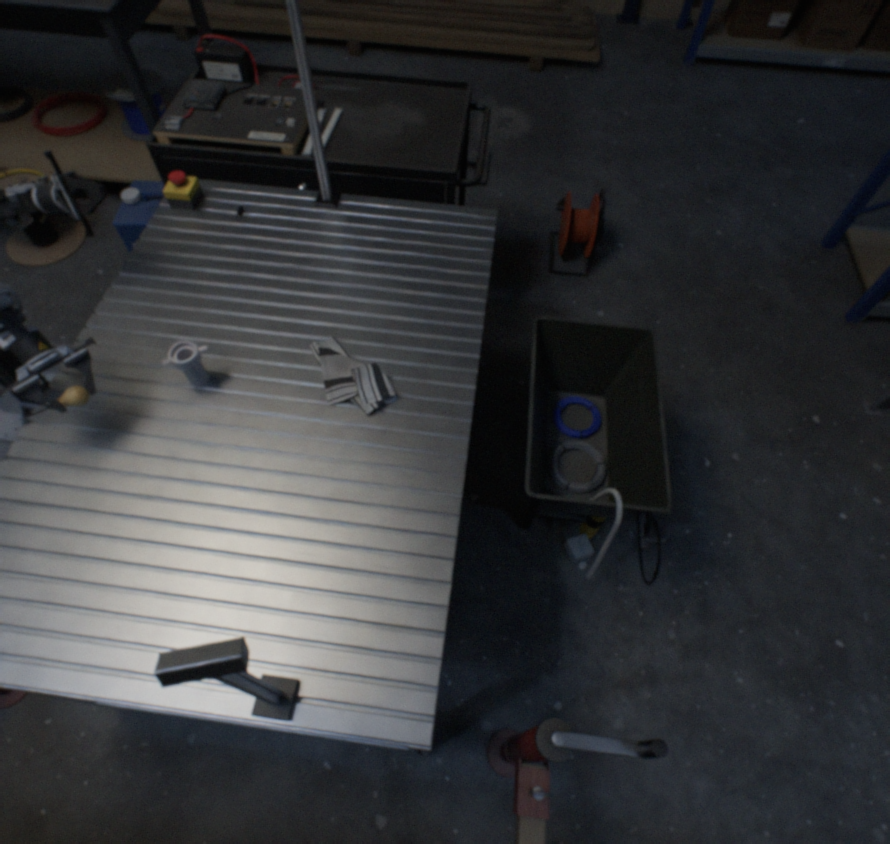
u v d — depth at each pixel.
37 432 1.151
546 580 1.838
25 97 2.850
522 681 1.678
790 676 1.704
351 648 0.962
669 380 2.274
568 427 1.754
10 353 1.372
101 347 1.269
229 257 1.429
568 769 1.563
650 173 2.983
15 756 1.547
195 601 0.996
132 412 1.182
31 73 3.335
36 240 2.531
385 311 1.346
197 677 0.611
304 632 0.962
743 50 3.472
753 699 1.668
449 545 1.050
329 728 0.888
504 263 2.598
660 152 3.083
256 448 1.147
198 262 1.417
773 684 1.691
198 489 1.095
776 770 1.575
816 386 2.277
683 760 1.582
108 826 1.471
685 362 2.324
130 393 1.207
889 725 1.642
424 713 0.903
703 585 1.842
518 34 3.400
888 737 1.626
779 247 2.706
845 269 2.638
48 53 3.456
